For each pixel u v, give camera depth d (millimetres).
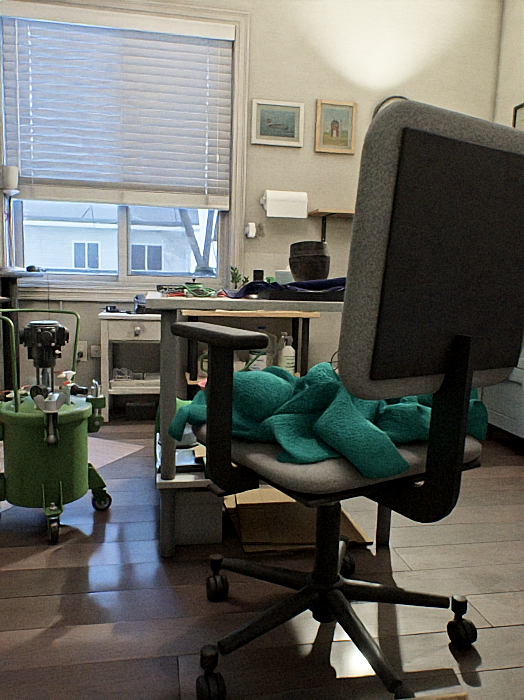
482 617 1293
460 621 1192
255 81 3124
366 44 3203
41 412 1592
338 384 979
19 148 2941
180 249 3244
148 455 2376
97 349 3149
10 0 2823
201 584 1396
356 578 1446
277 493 1956
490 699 1039
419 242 779
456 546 1639
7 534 1629
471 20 3291
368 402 964
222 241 3275
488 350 918
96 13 2901
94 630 1204
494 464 2396
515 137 853
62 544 1579
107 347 2841
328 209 3072
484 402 2697
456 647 1184
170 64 3045
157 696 1021
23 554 1517
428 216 776
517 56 3176
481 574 1484
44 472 1607
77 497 1683
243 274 3259
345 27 3170
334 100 3193
